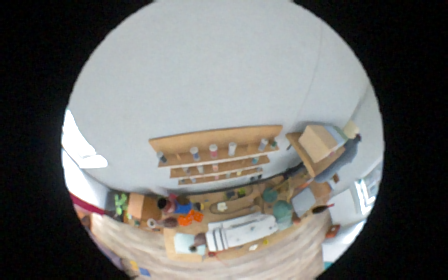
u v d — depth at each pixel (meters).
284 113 0.281
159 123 0.223
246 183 0.855
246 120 0.281
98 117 0.111
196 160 0.297
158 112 0.198
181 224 0.530
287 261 0.468
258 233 0.329
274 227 0.339
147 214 0.464
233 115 0.259
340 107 0.275
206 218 0.594
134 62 0.083
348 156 0.313
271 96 0.225
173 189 0.656
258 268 0.504
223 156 0.314
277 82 0.191
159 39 0.070
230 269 0.541
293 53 0.118
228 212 0.635
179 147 0.296
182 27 0.066
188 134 0.266
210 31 0.086
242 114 0.261
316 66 0.129
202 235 0.435
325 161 0.258
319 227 0.718
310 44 0.075
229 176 0.469
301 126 0.355
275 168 0.718
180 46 0.099
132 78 0.108
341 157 0.388
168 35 0.071
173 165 0.282
